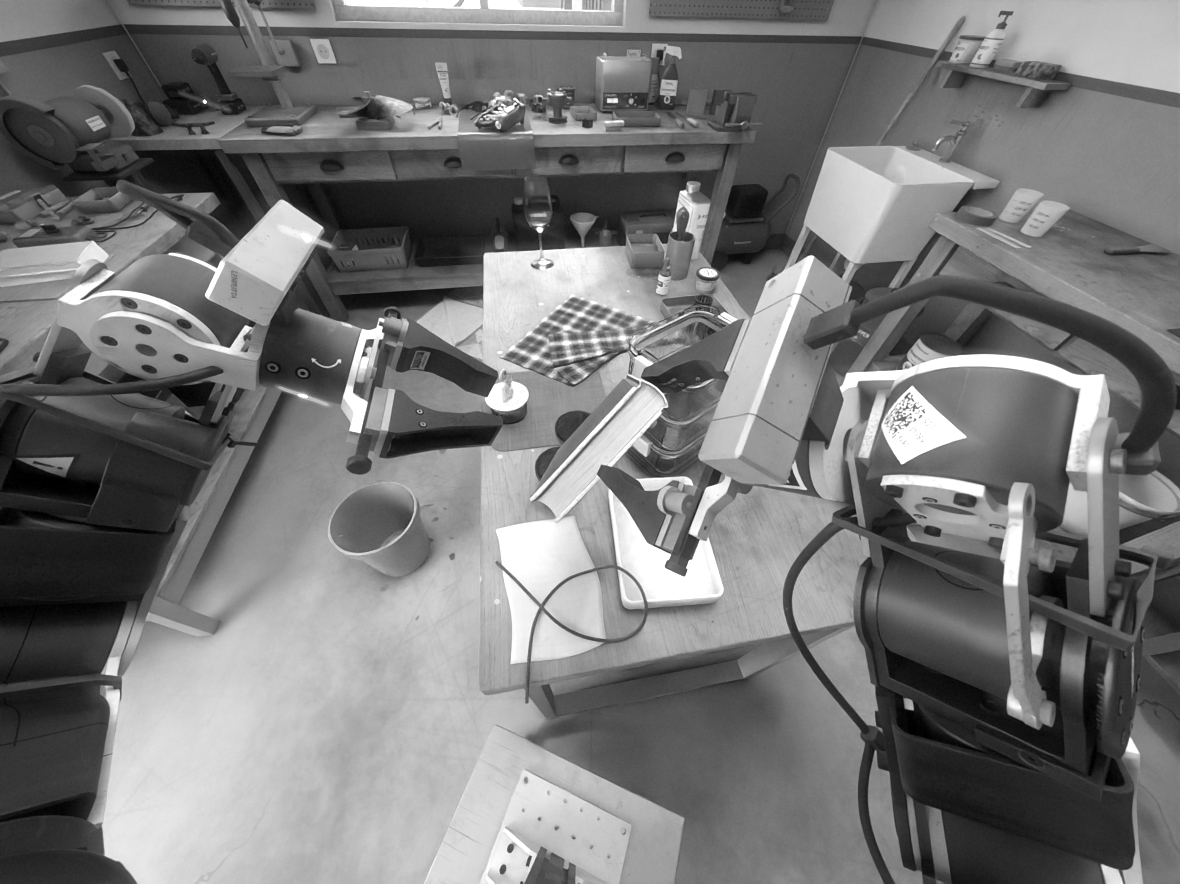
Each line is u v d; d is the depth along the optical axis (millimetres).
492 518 637
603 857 614
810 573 590
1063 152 1455
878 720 232
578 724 1113
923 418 147
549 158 1891
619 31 2016
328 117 1875
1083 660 131
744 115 1763
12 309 894
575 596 560
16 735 167
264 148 1650
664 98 2114
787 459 141
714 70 2198
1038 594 164
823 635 787
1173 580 1309
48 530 205
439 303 2461
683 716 1131
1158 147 1242
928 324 2019
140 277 204
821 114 2446
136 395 230
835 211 1922
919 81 1859
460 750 1070
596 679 1185
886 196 1643
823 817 1001
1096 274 1126
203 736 1077
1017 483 118
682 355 289
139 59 1804
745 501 669
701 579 577
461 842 628
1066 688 134
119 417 216
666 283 1059
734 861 948
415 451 270
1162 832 998
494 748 704
